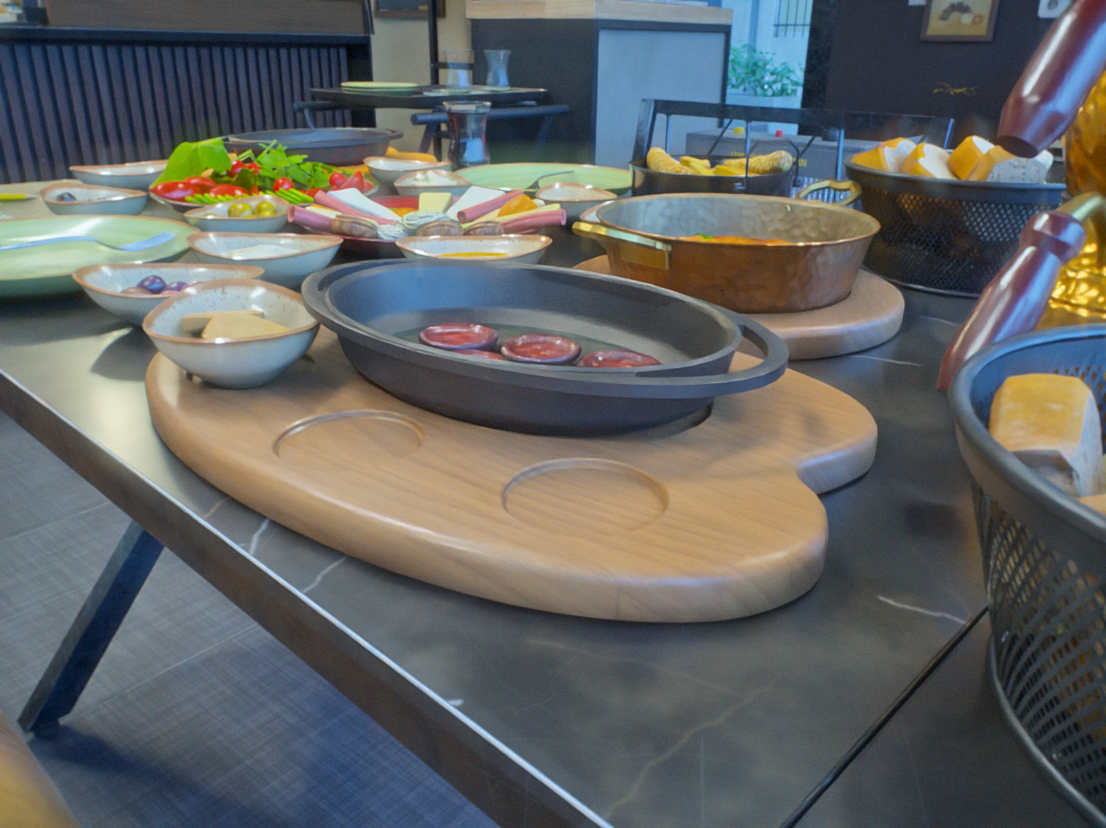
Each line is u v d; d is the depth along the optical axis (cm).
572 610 29.5
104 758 123.0
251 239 70.7
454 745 26.0
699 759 24.0
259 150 111.2
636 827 21.9
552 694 26.3
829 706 26.0
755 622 29.7
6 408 51.7
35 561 168.2
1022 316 35.9
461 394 38.3
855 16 364.1
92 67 291.1
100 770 121.0
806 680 27.0
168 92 309.9
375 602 30.4
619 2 201.9
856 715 25.7
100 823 112.9
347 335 41.3
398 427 39.9
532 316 52.6
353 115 371.6
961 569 32.9
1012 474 20.2
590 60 200.9
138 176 100.4
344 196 85.9
